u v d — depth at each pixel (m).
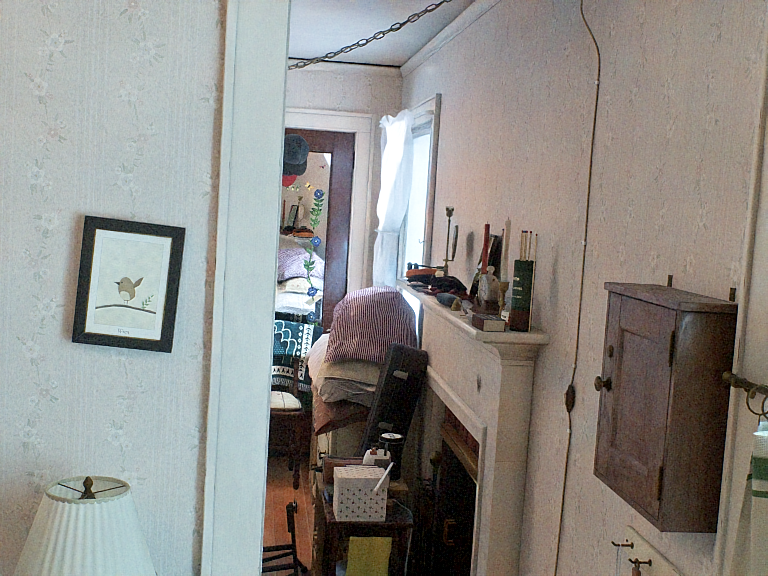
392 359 3.933
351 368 4.170
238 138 1.976
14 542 2.018
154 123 1.971
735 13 1.723
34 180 1.954
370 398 4.162
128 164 1.973
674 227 1.931
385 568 3.202
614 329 1.919
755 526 1.416
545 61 2.890
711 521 1.669
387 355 4.034
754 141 1.573
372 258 5.984
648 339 1.766
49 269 1.974
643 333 1.775
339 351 4.152
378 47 5.218
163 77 1.965
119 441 2.024
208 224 2.003
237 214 1.991
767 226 1.539
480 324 2.715
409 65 5.553
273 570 3.896
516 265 2.731
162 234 1.967
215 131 1.987
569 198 2.599
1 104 1.932
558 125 2.730
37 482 2.012
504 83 3.377
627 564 2.082
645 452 1.752
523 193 3.059
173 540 2.058
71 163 1.959
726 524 1.620
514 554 2.888
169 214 1.992
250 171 1.986
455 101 4.236
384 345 4.218
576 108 2.579
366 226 5.930
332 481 3.583
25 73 1.932
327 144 5.873
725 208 1.723
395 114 5.917
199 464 2.049
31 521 2.018
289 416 5.340
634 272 2.125
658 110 2.039
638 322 1.801
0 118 1.935
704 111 1.825
